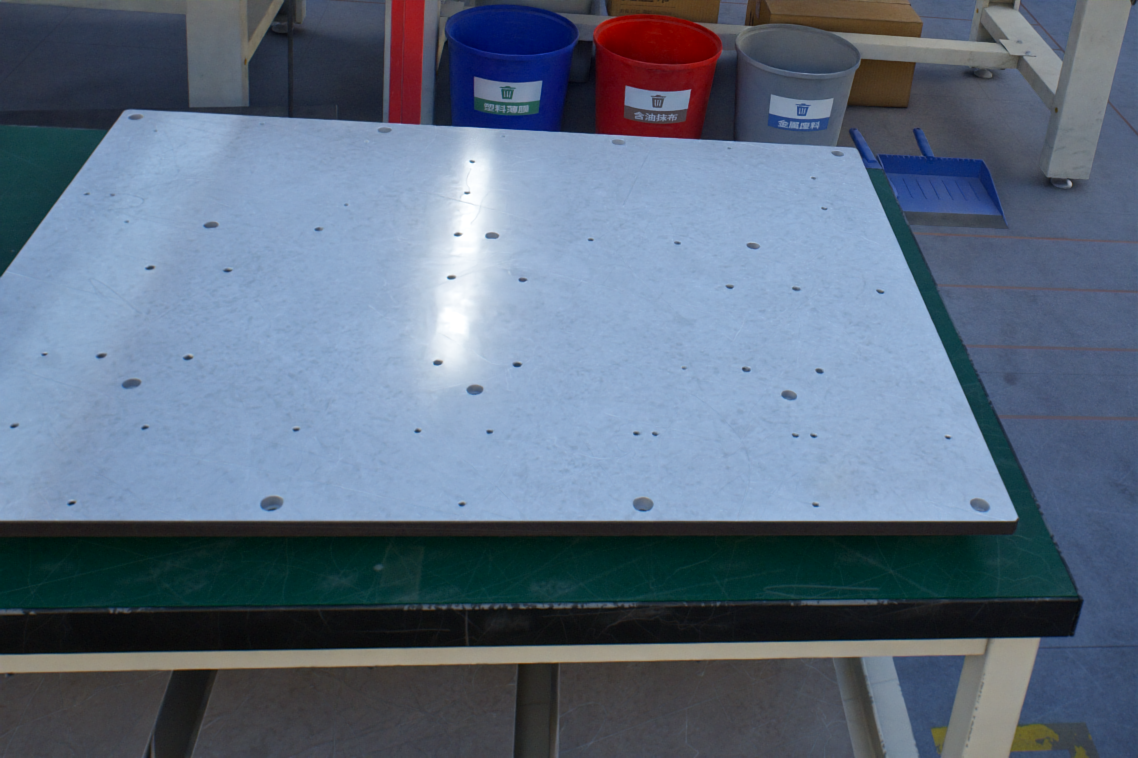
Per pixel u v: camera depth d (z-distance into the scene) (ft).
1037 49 10.089
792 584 2.266
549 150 3.439
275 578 2.133
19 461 2.162
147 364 2.432
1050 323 7.647
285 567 2.157
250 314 2.614
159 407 2.327
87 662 2.129
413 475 2.251
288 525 2.119
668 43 8.849
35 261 2.687
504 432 2.384
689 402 2.534
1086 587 5.693
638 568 2.255
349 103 9.135
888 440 2.504
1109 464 6.502
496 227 3.045
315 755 2.502
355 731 2.560
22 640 2.030
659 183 3.348
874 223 3.297
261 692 2.614
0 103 8.486
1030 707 5.056
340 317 2.644
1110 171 9.710
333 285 2.744
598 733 2.626
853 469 2.413
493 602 2.147
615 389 2.542
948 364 2.765
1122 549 5.945
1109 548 5.940
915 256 3.374
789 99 8.289
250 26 8.563
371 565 2.185
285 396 2.398
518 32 8.683
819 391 2.620
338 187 3.122
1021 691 2.443
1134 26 12.939
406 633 2.133
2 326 2.480
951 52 9.877
